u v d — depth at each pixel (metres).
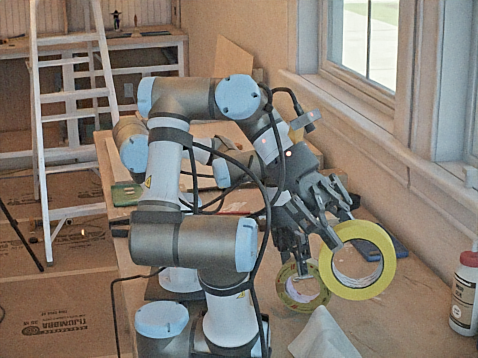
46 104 5.664
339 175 2.219
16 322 3.213
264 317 1.176
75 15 5.492
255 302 1.041
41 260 3.818
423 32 1.726
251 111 1.019
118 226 2.018
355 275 1.781
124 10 5.575
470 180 1.589
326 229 1.083
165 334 1.132
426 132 1.780
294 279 1.763
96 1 3.820
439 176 1.676
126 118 1.528
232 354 1.108
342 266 1.829
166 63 5.798
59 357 2.952
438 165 1.761
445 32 1.658
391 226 2.075
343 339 1.428
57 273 3.675
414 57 1.800
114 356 2.965
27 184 4.936
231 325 1.079
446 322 1.560
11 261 3.805
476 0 1.633
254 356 1.119
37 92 3.722
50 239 3.750
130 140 1.411
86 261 3.807
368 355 1.450
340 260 1.858
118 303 3.386
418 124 1.810
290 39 2.777
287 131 1.114
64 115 4.453
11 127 5.653
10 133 5.607
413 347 1.472
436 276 1.765
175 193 1.025
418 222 1.901
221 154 1.059
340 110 2.257
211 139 1.576
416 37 1.755
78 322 3.221
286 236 1.551
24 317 3.256
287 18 2.770
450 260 1.745
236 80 1.012
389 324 1.561
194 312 1.624
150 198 1.004
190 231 0.978
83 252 3.911
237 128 2.958
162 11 5.653
